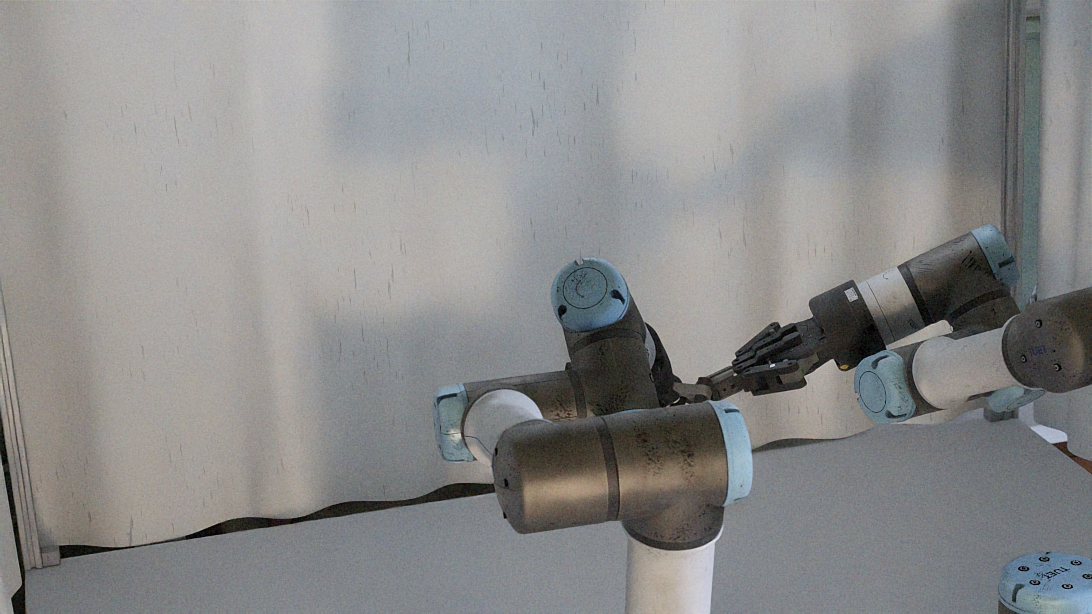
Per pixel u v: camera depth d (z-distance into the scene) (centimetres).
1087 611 161.7
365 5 222.6
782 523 228.8
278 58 222.1
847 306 186.0
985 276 184.8
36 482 231.1
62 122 217.8
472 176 232.1
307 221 229.1
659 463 141.6
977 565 216.2
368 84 225.3
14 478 224.4
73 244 221.9
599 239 238.2
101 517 231.8
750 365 188.4
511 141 230.5
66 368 226.8
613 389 163.6
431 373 238.7
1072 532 222.5
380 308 233.3
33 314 225.0
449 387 163.2
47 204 220.9
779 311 246.7
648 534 145.4
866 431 269.7
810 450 248.2
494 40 227.1
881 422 178.5
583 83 231.4
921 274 185.8
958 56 240.9
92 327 224.7
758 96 236.7
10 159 219.3
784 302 246.6
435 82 228.7
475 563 223.4
